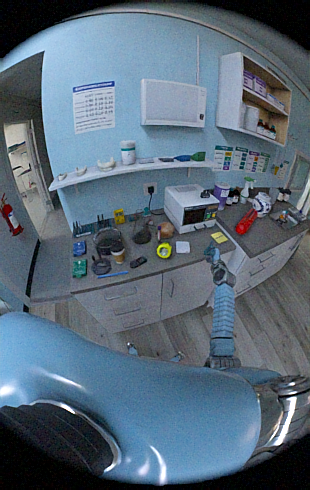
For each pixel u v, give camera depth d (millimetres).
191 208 783
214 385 76
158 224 959
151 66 416
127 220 985
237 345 1146
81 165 705
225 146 890
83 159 687
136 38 241
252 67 357
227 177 1091
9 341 64
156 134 730
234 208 1120
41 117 1834
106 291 706
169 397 63
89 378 67
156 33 224
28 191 3650
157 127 701
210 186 1103
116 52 297
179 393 67
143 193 969
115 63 354
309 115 723
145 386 71
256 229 942
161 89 497
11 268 1163
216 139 843
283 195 1246
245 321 1321
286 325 1194
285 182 1379
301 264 1825
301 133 913
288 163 1174
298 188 1507
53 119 463
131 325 1148
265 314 1345
